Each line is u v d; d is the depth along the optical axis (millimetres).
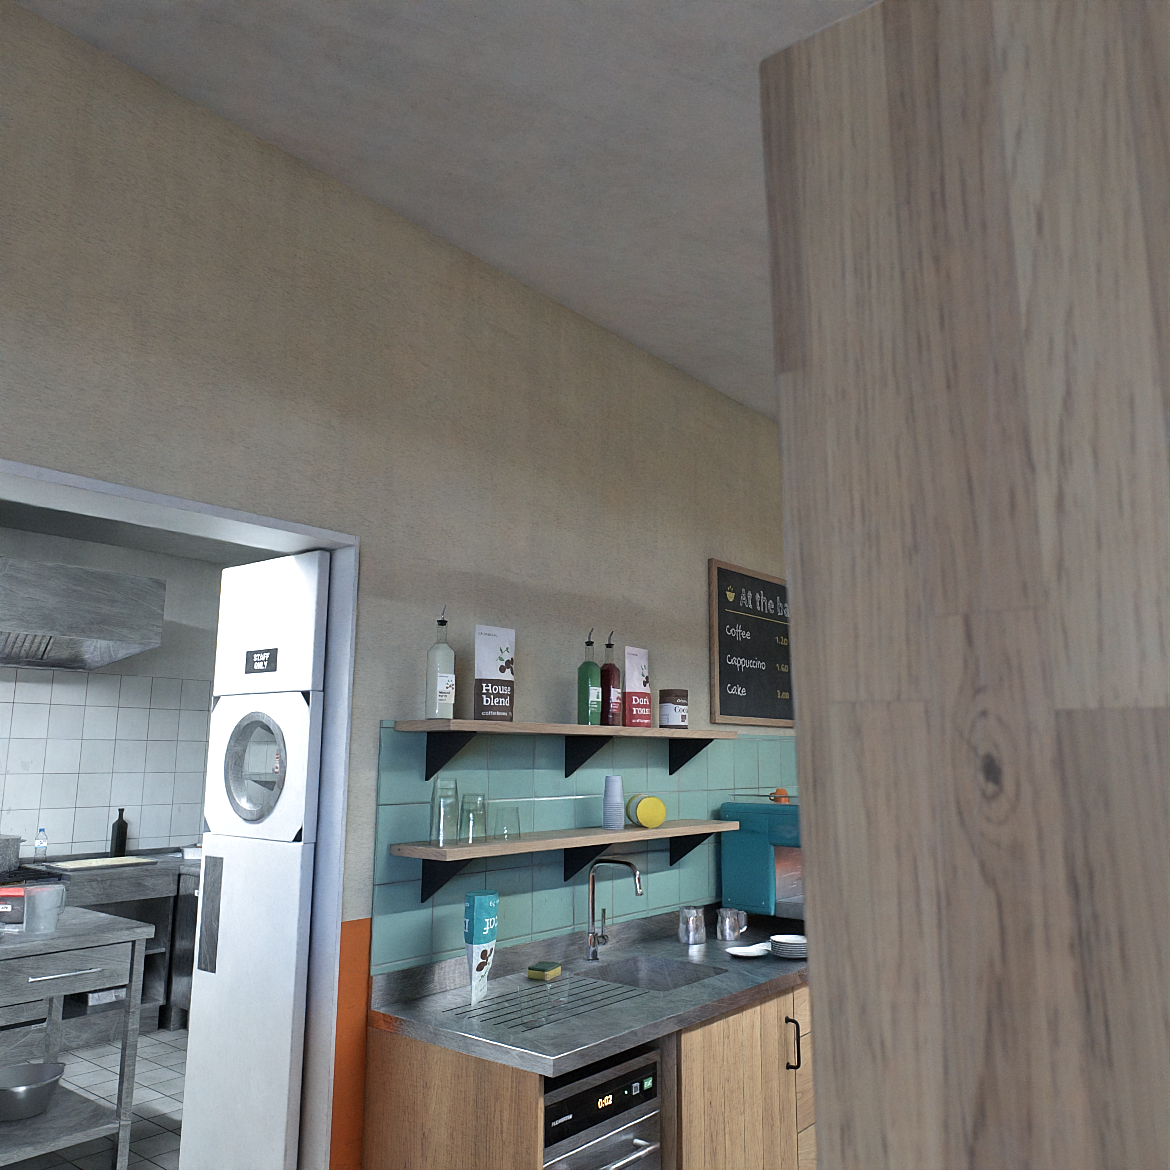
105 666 5963
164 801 6162
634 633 3497
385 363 2711
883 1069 362
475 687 2684
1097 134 343
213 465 2267
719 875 3748
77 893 5054
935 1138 348
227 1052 2512
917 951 358
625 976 3047
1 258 1950
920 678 366
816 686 392
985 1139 337
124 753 5998
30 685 5619
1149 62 334
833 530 393
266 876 2512
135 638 5162
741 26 2075
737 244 2961
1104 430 333
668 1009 2454
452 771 2734
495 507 2998
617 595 3441
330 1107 2318
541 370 3241
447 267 2943
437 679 2553
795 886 3668
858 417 391
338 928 2387
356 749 2499
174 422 2202
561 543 3229
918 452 374
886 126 394
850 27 408
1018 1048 333
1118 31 342
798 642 399
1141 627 321
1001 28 368
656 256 3035
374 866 2499
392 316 2750
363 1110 2399
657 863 3443
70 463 2013
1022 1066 332
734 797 3894
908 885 362
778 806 3577
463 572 2862
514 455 3092
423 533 2755
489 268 3092
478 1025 2298
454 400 2908
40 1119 3466
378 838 2511
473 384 2979
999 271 360
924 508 370
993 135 366
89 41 2132
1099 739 326
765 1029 2776
